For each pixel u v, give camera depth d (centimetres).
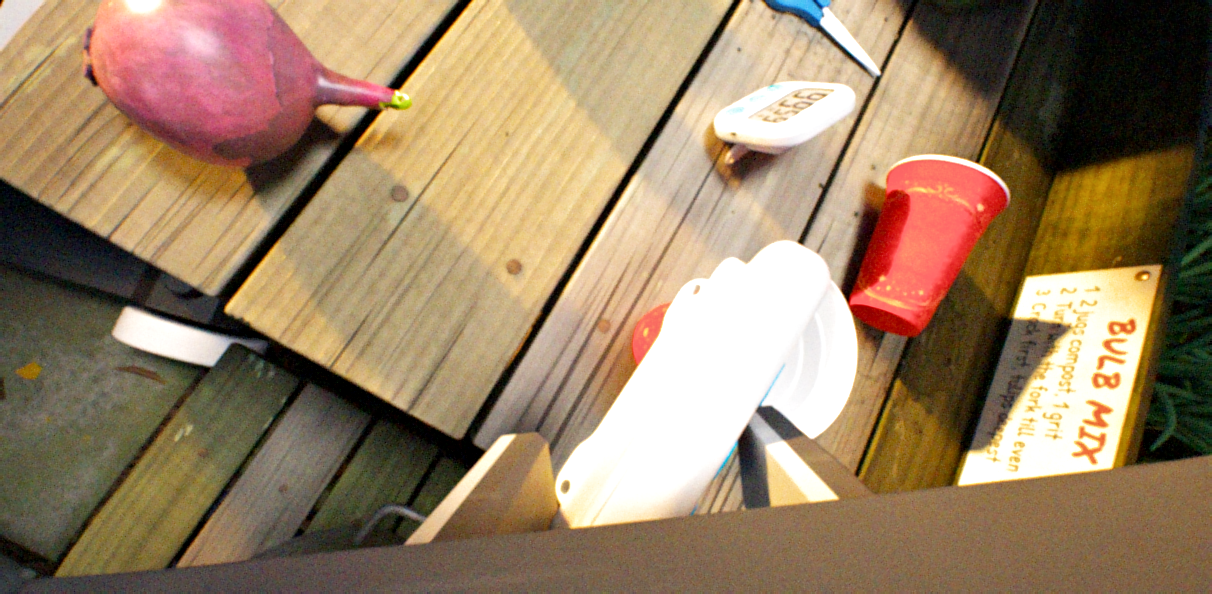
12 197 67.3
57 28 20.4
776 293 7.3
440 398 25.5
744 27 34.3
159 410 85.7
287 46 19.0
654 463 6.9
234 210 22.5
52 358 80.6
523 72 28.1
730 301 7.4
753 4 34.7
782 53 35.5
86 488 81.4
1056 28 49.6
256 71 17.8
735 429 7.0
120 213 21.0
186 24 16.3
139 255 21.2
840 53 37.7
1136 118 43.9
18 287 79.4
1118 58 49.0
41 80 20.1
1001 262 44.0
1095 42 52.5
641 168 30.7
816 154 36.2
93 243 70.6
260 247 23.3
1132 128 43.7
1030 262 44.7
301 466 51.6
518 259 27.5
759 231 33.8
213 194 22.3
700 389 7.0
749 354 7.0
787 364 24.7
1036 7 49.2
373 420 98.7
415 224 25.5
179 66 16.4
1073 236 42.7
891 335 38.2
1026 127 46.6
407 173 25.5
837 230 36.6
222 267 22.2
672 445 6.9
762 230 33.9
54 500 79.7
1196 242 198.2
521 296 27.4
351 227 24.4
